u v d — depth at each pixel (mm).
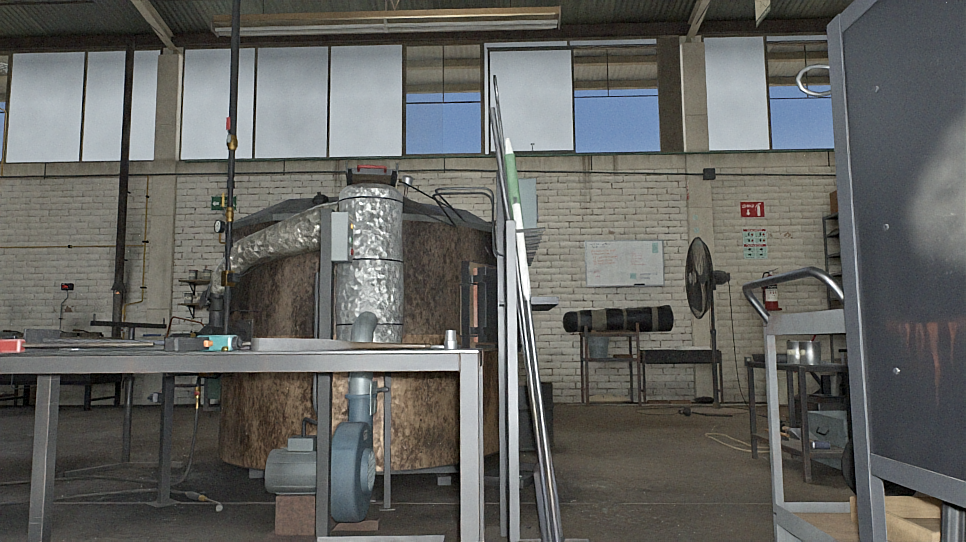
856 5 1266
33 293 8482
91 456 4436
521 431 4526
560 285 8257
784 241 8211
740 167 8328
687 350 7745
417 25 6683
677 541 2456
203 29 8710
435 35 8627
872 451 1235
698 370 8036
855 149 1282
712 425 5817
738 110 8471
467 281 3545
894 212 1158
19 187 8628
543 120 8509
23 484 3555
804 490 3274
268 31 6821
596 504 3021
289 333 3327
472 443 1383
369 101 8655
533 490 3319
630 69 9553
